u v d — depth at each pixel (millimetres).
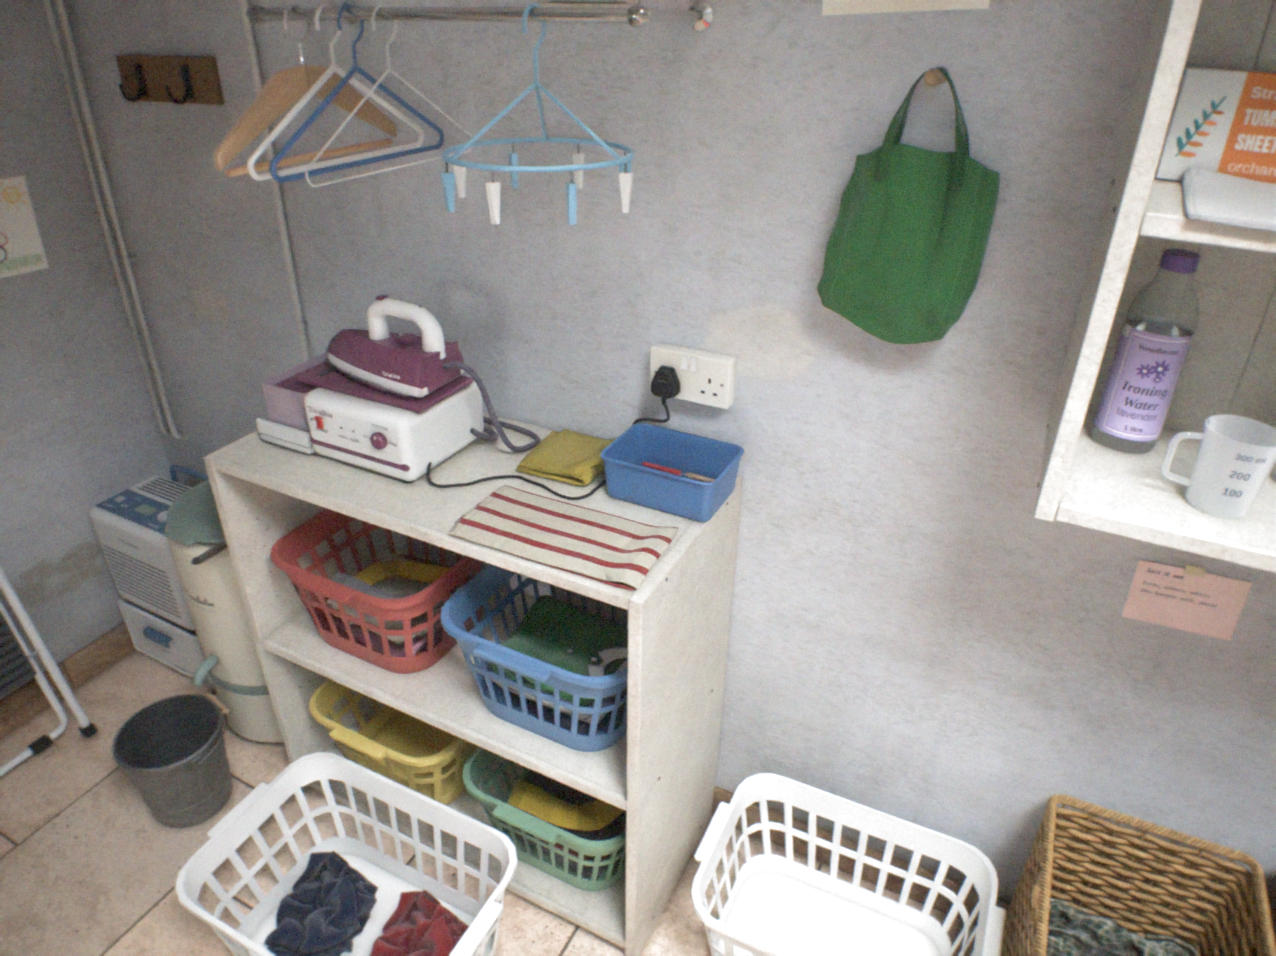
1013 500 1263
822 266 1241
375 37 1420
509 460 1511
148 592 2128
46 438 2009
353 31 1435
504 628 1641
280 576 1719
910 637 1456
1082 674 1336
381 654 1611
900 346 1239
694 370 1375
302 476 1451
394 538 2005
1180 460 1028
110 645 2283
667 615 1267
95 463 2139
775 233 1252
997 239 1115
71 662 2186
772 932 1658
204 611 1835
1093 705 1351
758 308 1317
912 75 1074
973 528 1314
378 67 1444
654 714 1326
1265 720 1228
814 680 1599
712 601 1475
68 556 2129
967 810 1569
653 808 1451
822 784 1710
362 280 1684
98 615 2243
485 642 1393
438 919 1580
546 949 1625
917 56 1062
